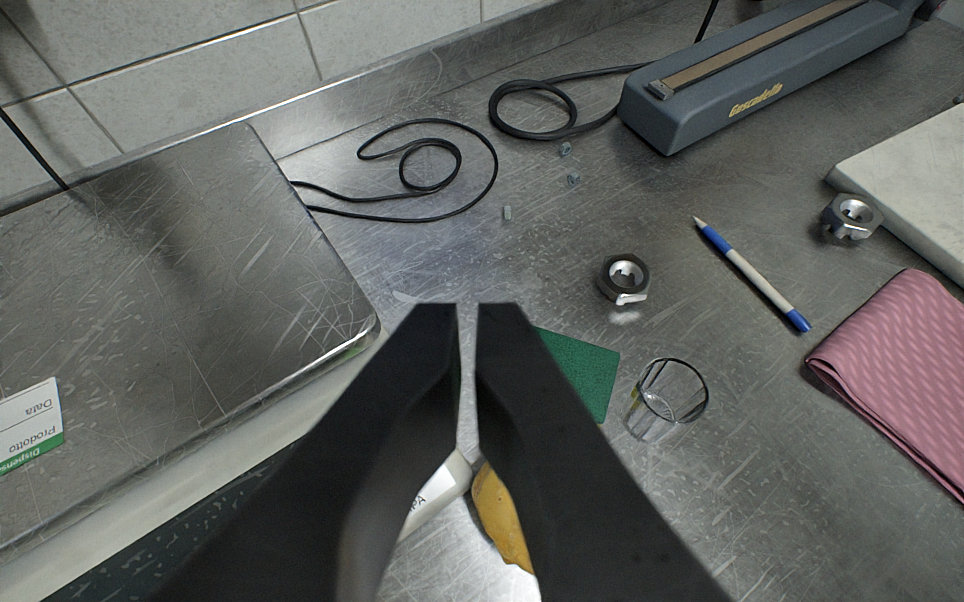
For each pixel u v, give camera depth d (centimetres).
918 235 42.5
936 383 36.2
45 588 25.1
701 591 5.9
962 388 36.0
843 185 46.6
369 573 7.9
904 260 42.9
